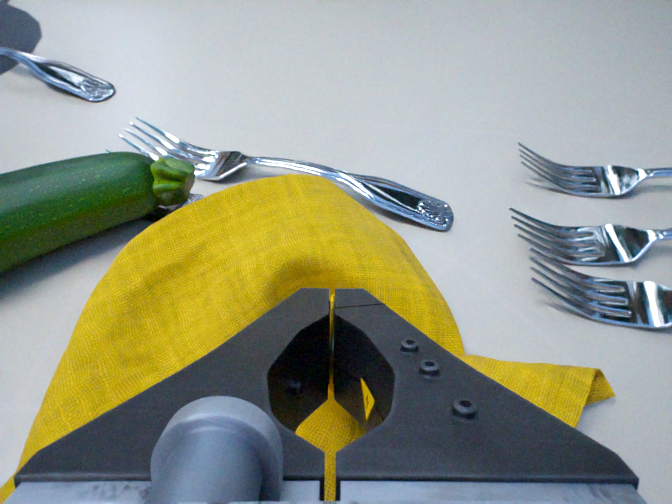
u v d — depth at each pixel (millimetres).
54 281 209
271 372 92
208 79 329
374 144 287
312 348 114
